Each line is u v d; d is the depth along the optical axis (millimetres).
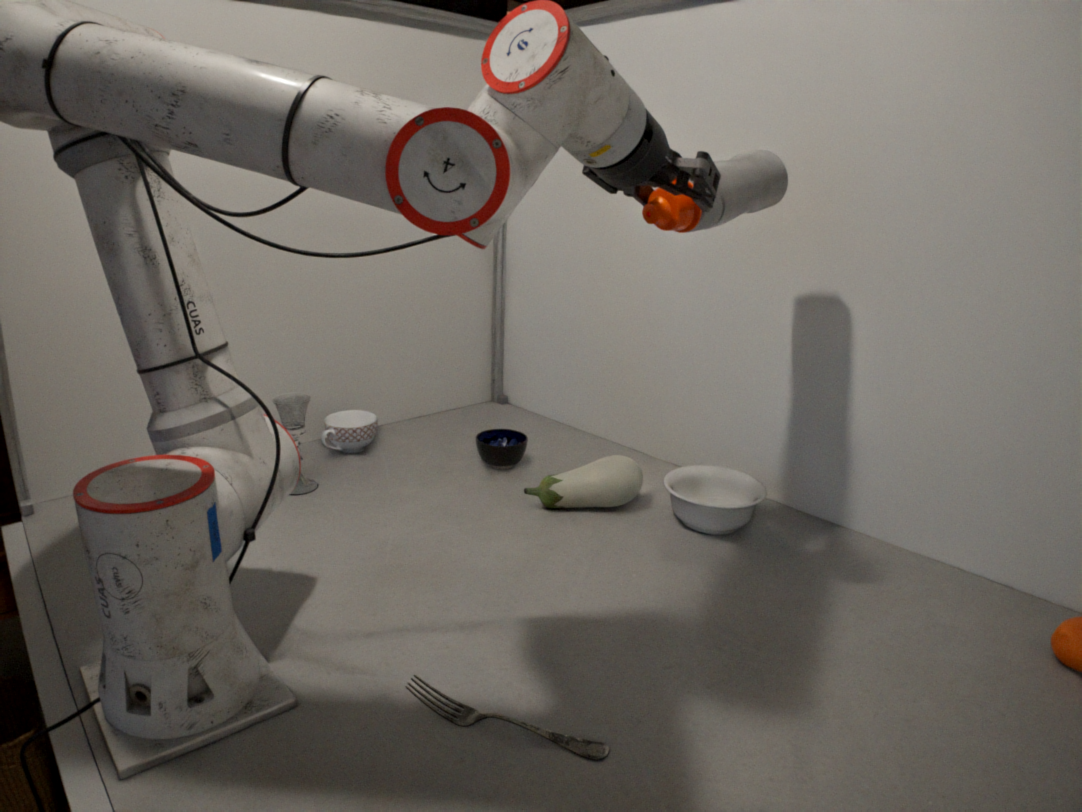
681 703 634
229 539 593
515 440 1219
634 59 1128
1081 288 713
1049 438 766
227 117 429
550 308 1388
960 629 740
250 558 861
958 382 840
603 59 527
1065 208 710
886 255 883
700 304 1122
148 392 641
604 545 931
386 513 1002
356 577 832
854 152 889
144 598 521
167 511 515
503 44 512
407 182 427
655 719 613
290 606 765
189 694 559
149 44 432
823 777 540
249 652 615
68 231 920
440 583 827
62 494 993
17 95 440
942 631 738
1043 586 791
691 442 1183
